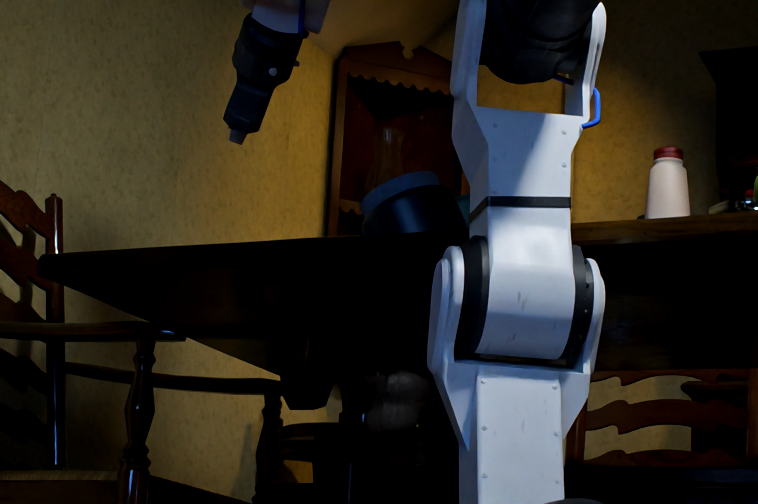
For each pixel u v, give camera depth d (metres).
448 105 4.766
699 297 2.327
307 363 2.332
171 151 3.810
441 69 4.717
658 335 2.592
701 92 4.470
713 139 4.422
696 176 4.415
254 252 2.301
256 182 4.175
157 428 3.690
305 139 4.438
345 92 4.589
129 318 3.612
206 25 3.989
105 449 3.500
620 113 4.551
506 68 2.045
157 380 3.026
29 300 3.288
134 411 2.491
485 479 1.882
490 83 4.739
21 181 3.286
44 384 3.063
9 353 2.992
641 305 2.398
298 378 2.335
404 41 4.782
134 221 3.652
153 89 3.754
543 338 1.937
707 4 4.527
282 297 2.312
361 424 2.512
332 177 4.519
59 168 3.405
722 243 2.042
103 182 3.549
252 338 2.822
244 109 2.326
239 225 4.082
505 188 1.978
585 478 2.337
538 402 1.935
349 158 4.643
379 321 2.570
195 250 2.343
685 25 4.538
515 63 2.027
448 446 2.828
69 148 3.442
